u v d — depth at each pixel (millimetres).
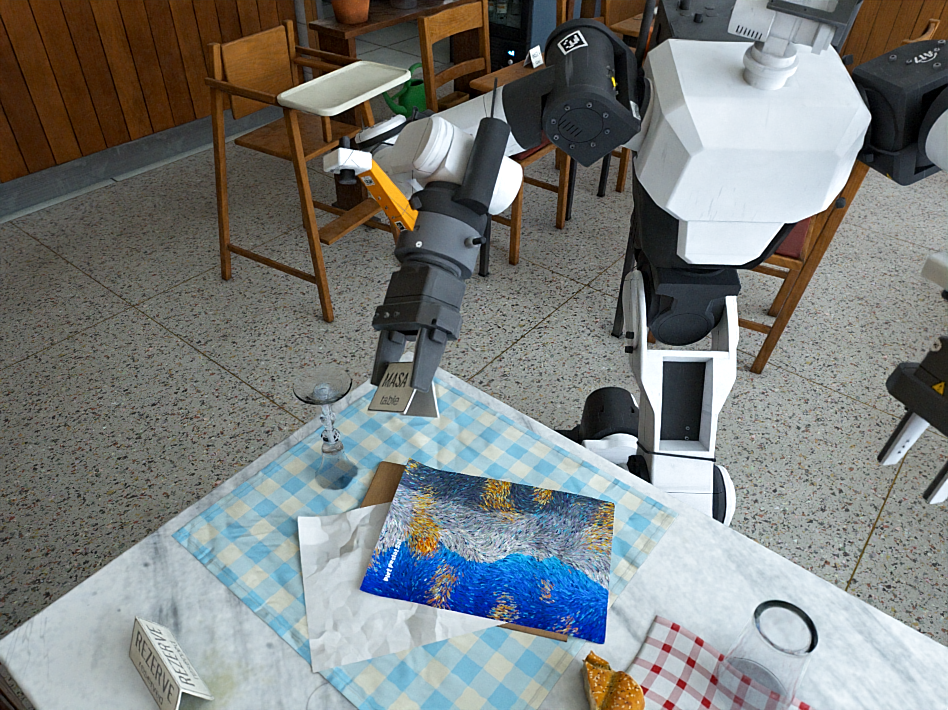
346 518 941
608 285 2754
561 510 956
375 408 739
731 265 1038
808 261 2062
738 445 2103
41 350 2385
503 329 2522
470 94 3393
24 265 2787
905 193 3424
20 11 2829
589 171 3549
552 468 1021
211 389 2250
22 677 774
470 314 2589
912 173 926
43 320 2513
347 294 2673
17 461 2002
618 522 949
